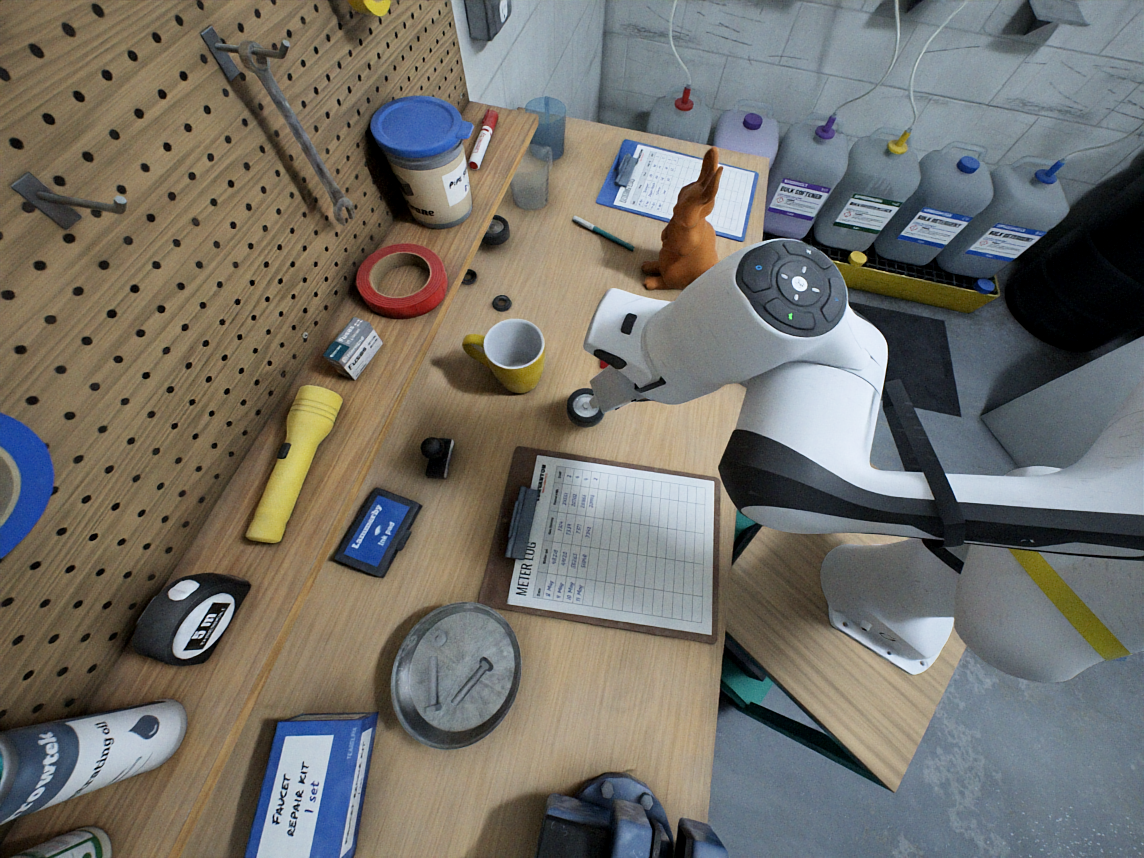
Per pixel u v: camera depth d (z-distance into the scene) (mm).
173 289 375
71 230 300
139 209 336
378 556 592
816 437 299
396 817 491
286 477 453
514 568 607
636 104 2010
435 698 520
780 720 1016
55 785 286
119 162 317
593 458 684
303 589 439
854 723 712
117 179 319
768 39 1693
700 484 675
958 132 1816
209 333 416
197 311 399
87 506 350
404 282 610
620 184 955
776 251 278
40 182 279
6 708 329
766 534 837
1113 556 248
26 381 296
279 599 431
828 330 272
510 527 610
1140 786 1289
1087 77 1578
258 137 417
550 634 578
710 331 298
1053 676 434
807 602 788
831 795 1239
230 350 442
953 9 1506
